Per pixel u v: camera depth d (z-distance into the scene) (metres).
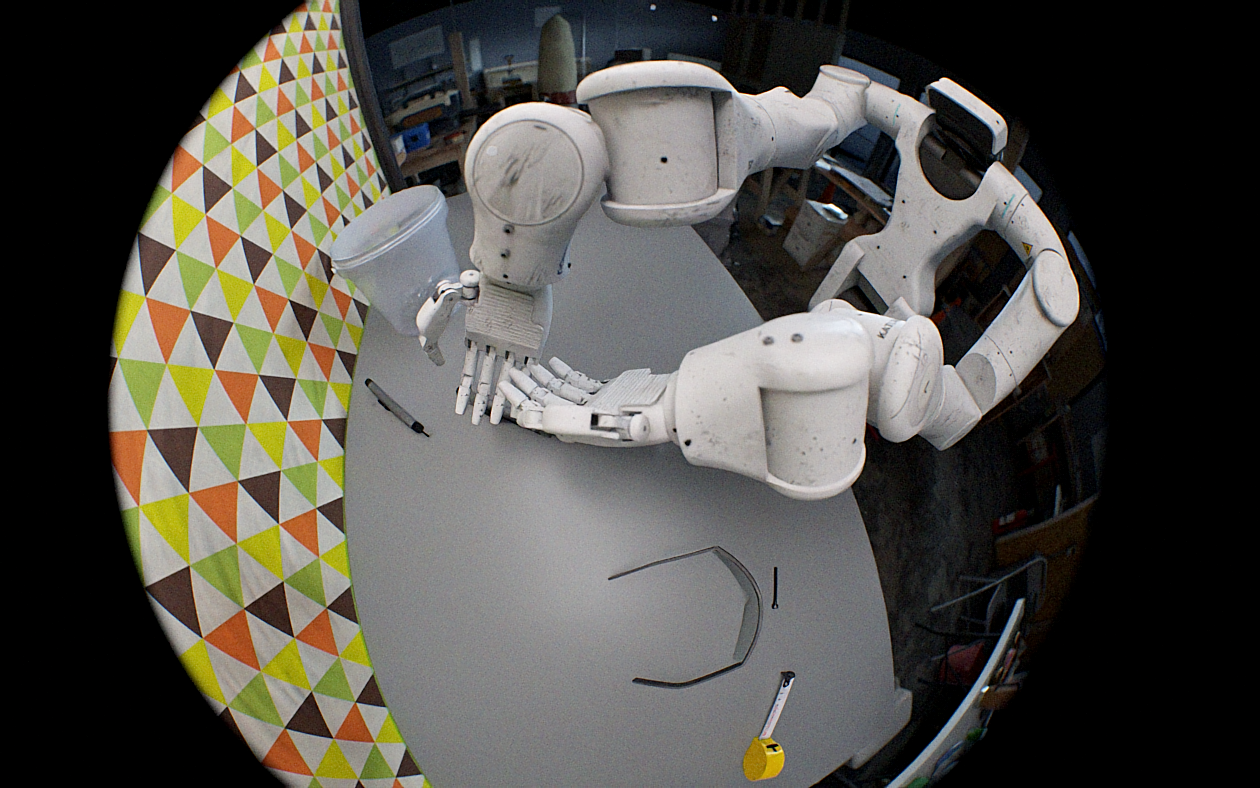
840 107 0.201
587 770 0.176
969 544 0.876
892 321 0.128
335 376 0.358
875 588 0.274
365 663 0.205
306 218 0.258
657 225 0.151
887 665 0.205
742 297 0.505
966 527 0.938
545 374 0.290
